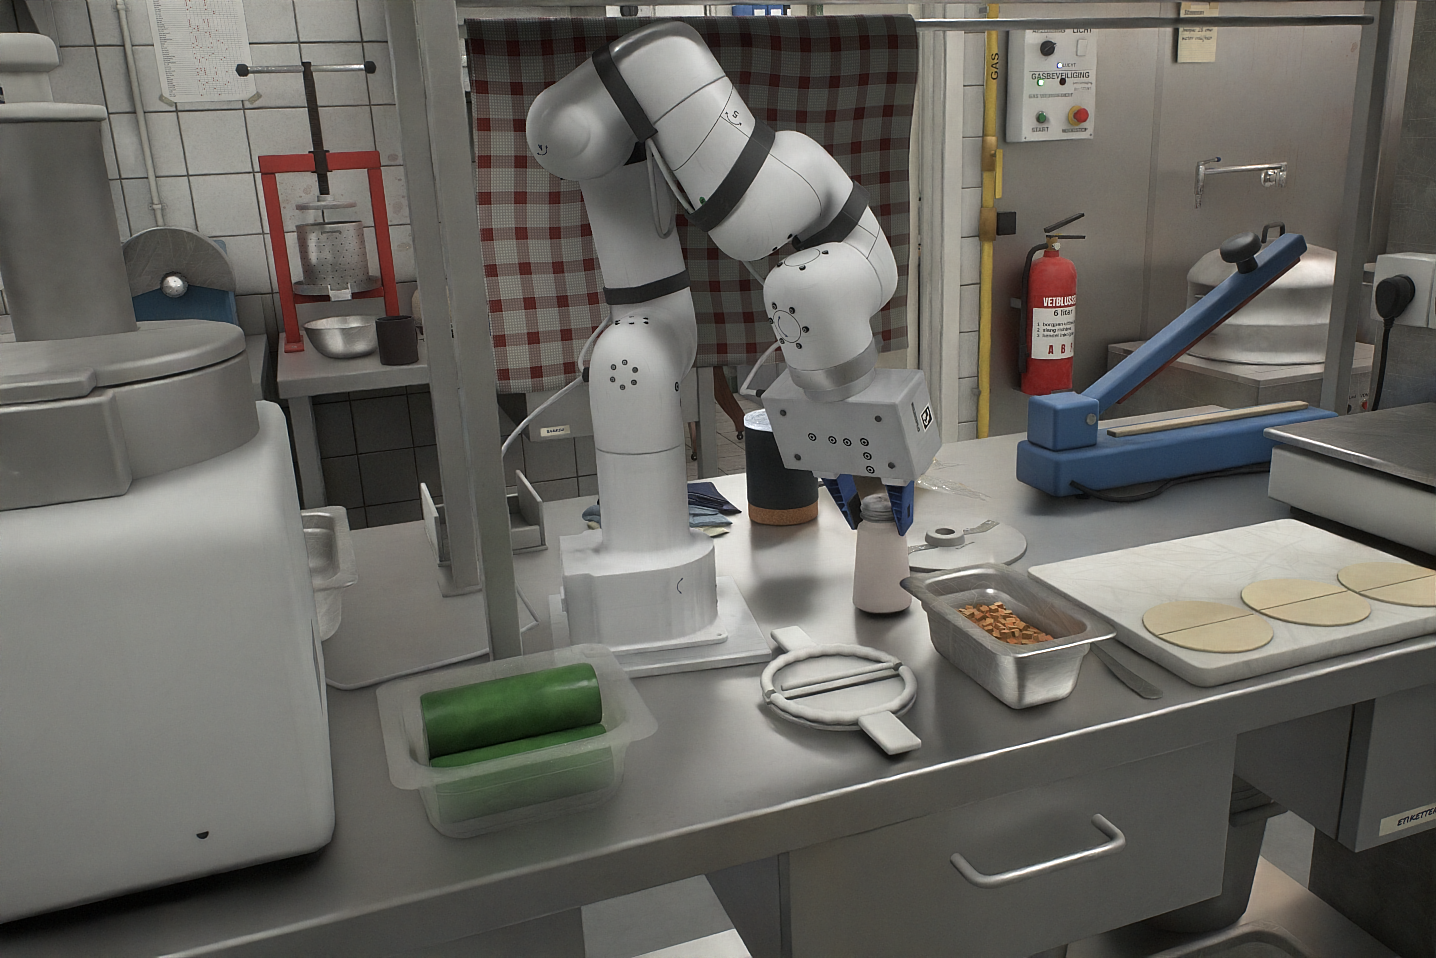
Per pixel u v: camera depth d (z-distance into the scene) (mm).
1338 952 1625
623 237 1064
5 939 690
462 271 860
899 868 853
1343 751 1031
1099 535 1275
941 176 3521
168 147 2785
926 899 870
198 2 2727
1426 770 1040
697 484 1474
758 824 788
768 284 947
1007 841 884
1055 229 3575
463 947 743
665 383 977
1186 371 3486
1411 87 1437
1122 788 912
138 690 666
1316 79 3916
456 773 726
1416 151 1442
